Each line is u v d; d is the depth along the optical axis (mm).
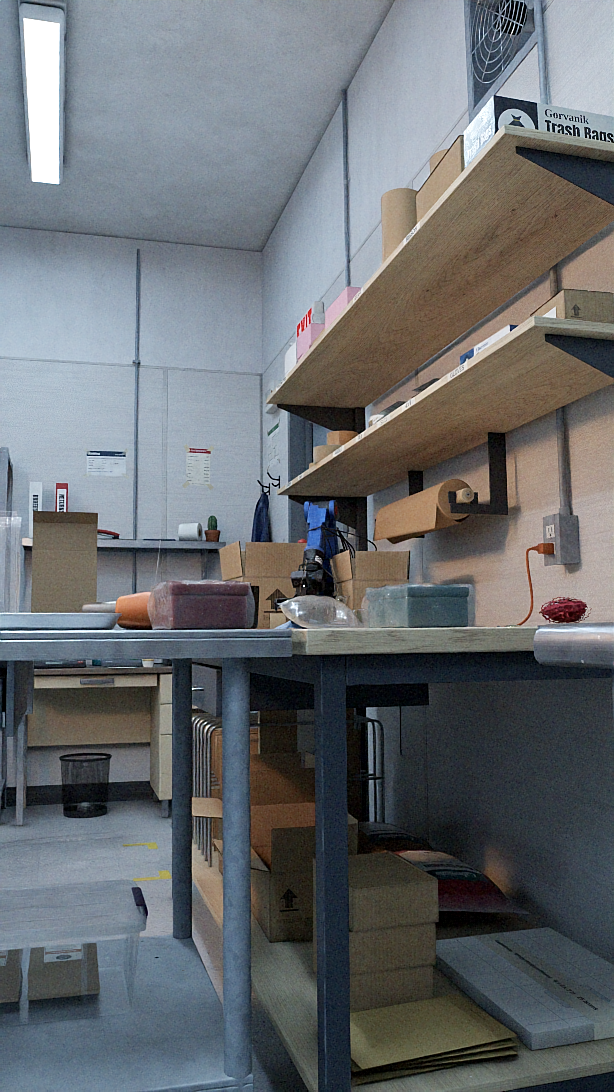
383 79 3277
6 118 3876
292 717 2723
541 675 1404
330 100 3786
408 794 2926
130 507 4950
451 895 2027
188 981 1592
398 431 2232
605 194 1571
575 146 1532
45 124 3759
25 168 4305
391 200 2321
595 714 1907
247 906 1268
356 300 2252
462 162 1800
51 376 4907
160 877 3237
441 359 2731
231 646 1246
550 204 1745
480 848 2416
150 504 4982
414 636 1321
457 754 2571
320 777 1298
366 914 1574
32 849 3673
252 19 3266
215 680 2090
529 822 2166
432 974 1594
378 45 3337
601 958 1735
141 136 4045
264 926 1996
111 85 3656
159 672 4331
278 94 3739
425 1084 1309
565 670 1416
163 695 4344
